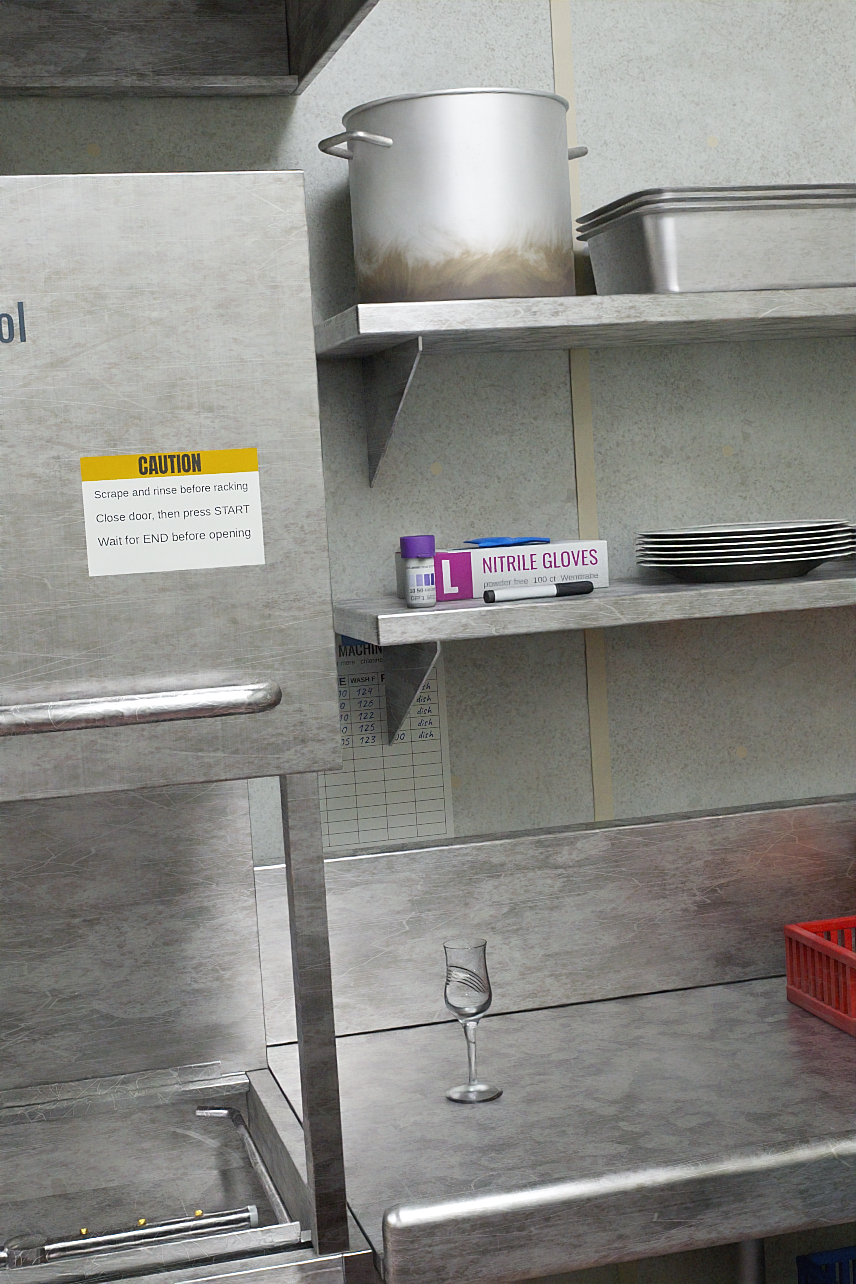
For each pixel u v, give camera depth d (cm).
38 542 152.9
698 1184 167.4
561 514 241.0
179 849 216.2
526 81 235.9
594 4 237.5
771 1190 169.3
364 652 234.0
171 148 225.0
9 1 216.2
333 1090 164.5
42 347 151.9
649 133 240.6
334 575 233.8
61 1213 209.3
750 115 244.0
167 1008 217.1
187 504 155.8
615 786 245.5
